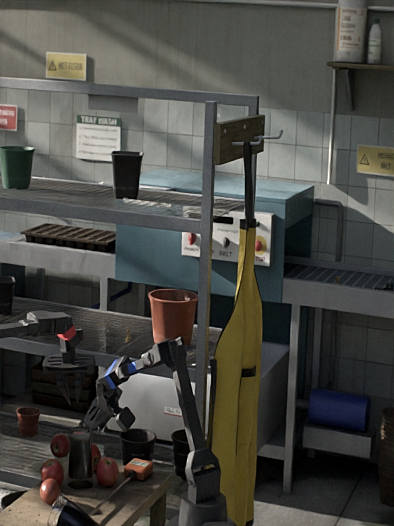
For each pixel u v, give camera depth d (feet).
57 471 10.259
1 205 11.345
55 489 9.900
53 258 18.556
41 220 20.783
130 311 20.347
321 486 17.946
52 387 19.430
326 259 18.903
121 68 19.829
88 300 20.630
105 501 9.985
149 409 17.525
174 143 19.640
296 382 17.336
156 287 19.958
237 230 17.053
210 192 10.512
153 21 19.502
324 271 18.309
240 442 11.106
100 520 9.734
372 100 18.289
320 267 18.631
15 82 12.775
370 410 18.944
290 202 17.220
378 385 18.840
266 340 19.330
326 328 19.050
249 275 10.908
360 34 17.706
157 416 17.489
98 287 20.523
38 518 9.693
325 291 16.939
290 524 16.482
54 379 19.402
